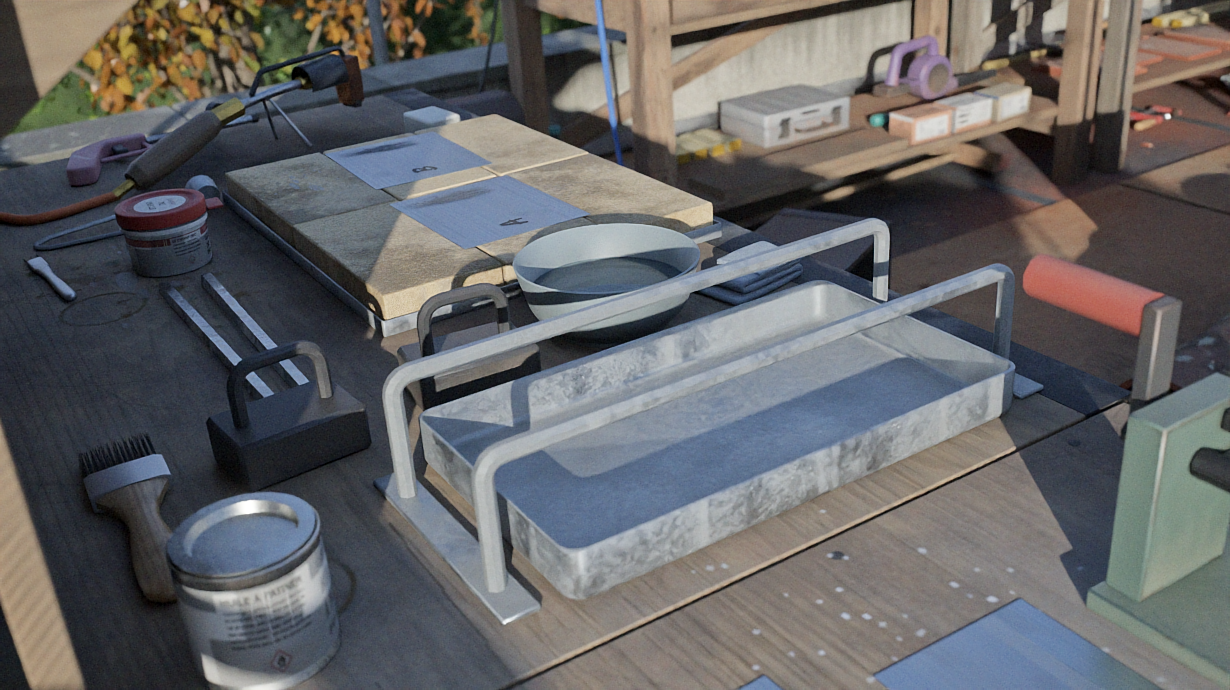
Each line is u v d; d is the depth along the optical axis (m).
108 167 1.490
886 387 0.860
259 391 0.901
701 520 0.692
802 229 2.249
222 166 1.464
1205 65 3.872
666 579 0.681
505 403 0.835
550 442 0.658
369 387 0.916
